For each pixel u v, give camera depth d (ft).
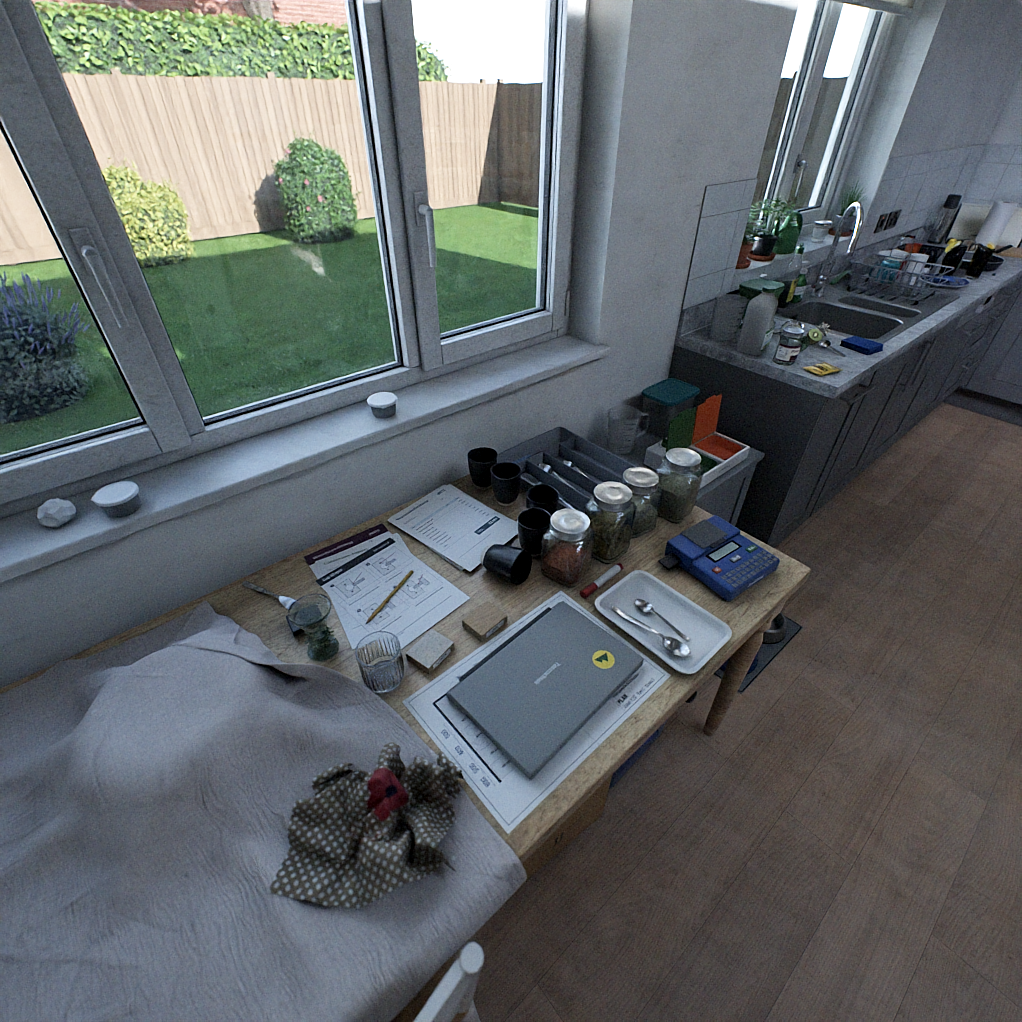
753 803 5.068
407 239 4.224
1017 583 7.374
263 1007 2.115
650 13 4.193
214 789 2.568
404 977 2.188
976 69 8.783
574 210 5.195
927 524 8.385
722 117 5.308
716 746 5.511
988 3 7.935
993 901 4.457
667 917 4.363
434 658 3.347
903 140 8.251
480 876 2.456
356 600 3.814
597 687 3.179
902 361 6.939
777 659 6.366
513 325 5.290
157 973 2.196
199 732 2.659
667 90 4.678
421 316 4.556
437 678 3.313
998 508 8.718
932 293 7.965
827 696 5.975
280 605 3.785
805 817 4.971
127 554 3.532
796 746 5.514
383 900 2.398
